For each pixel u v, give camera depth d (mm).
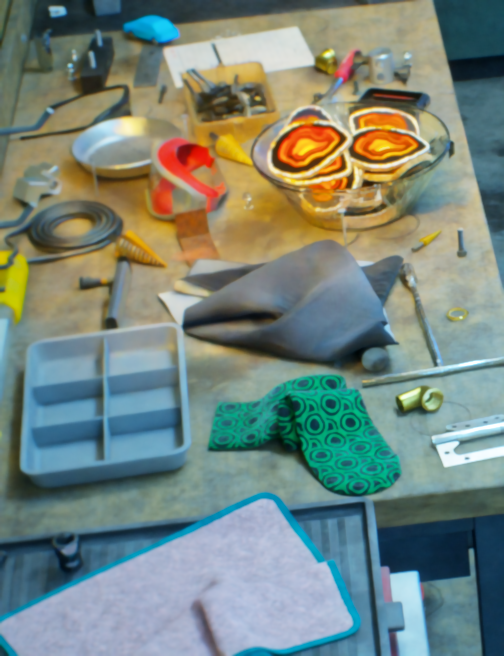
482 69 4868
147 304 2322
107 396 2121
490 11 4720
